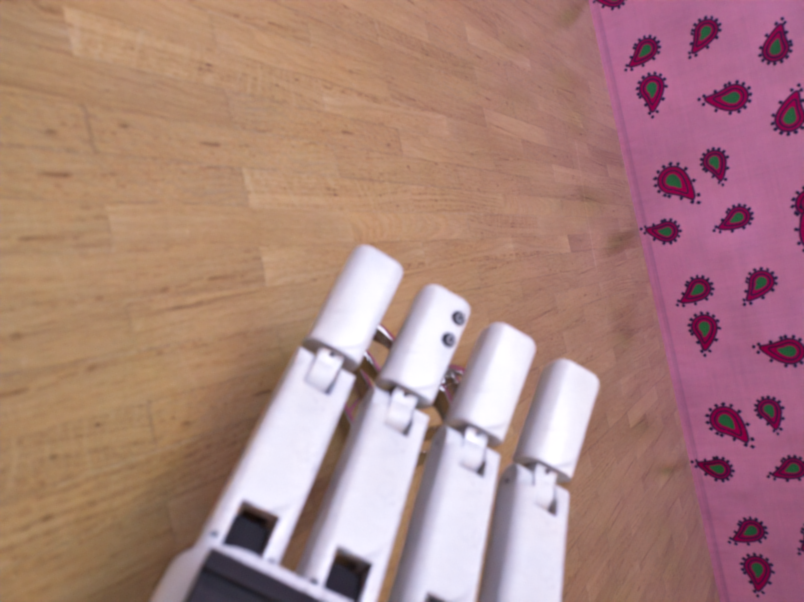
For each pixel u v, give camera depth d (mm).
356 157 259
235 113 207
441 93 333
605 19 638
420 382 156
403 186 285
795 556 599
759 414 602
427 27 334
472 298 320
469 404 159
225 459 179
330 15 262
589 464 410
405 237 279
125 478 154
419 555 133
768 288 588
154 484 160
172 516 163
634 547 453
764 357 595
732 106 588
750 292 596
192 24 199
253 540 121
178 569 106
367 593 122
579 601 359
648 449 527
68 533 141
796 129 564
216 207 194
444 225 310
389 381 156
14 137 148
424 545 134
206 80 200
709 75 595
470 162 347
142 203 172
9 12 152
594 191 535
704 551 621
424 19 333
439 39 343
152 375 165
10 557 131
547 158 452
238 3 218
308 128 237
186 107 191
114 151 168
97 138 165
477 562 137
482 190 353
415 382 155
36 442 139
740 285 600
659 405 582
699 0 593
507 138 397
